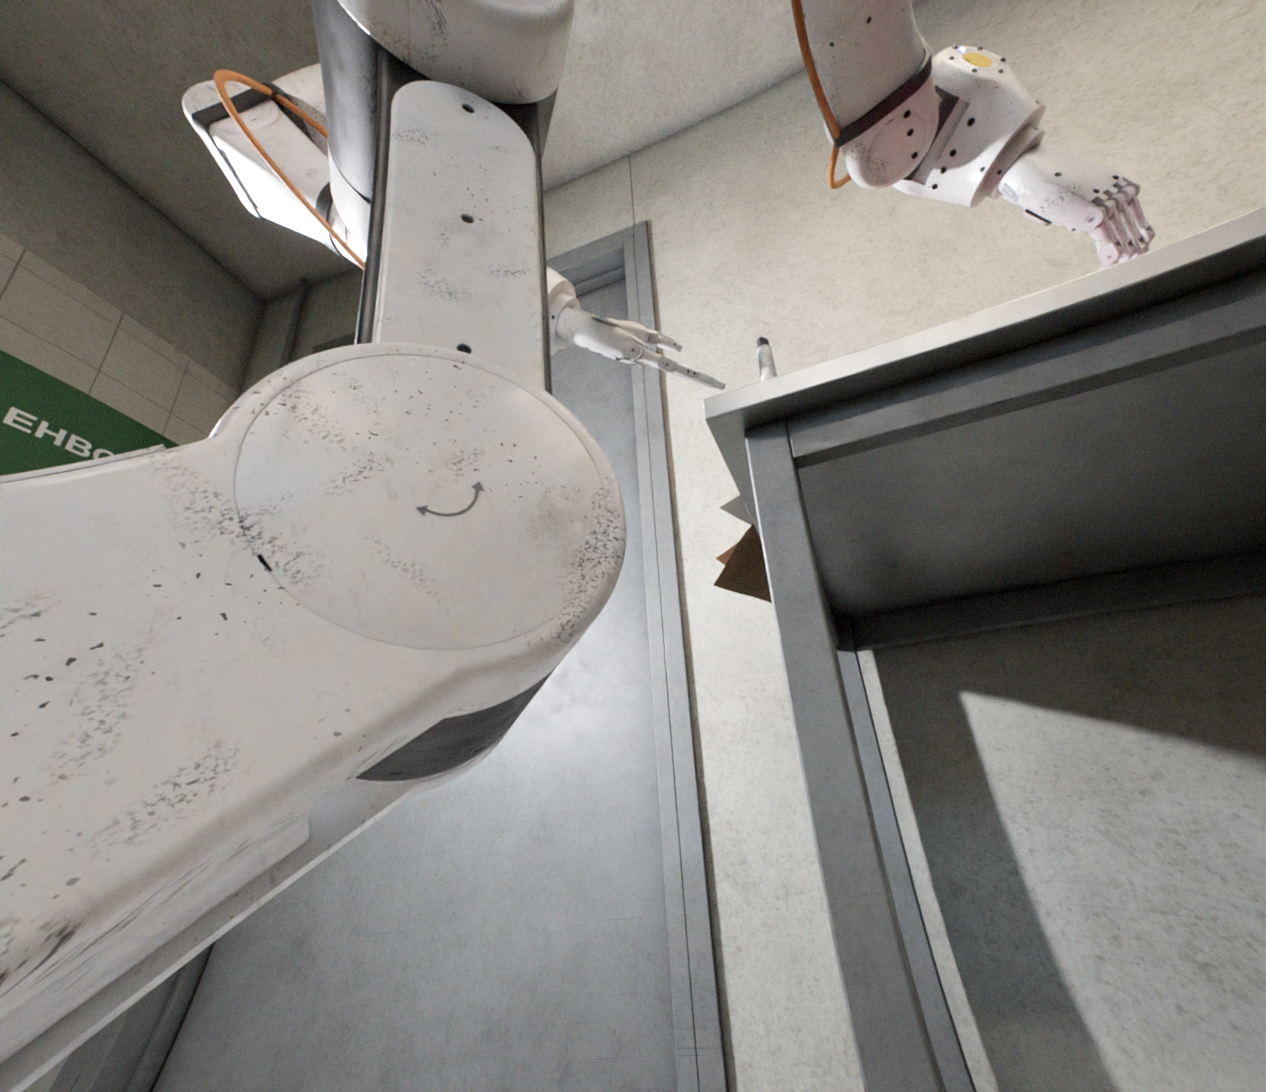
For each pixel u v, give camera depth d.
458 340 0.350
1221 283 0.550
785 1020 0.926
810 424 0.624
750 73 1.815
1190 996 0.832
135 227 2.005
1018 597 0.993
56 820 0.183
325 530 0.239
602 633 1.368
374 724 0.215
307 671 0.215
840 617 1.050
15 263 1.734
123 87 1.862
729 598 1.222
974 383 0.582
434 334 0.346
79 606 0.204
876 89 0.663
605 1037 1.057
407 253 0.366
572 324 0.696
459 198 0.402
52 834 0.181
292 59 1.776
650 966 1.073
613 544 0.282
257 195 0.841
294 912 1.343
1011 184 0.703
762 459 0.626
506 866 1.227
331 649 0.221
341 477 0.251
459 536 0.257
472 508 0.265
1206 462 0.750
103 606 0.206
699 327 1.556
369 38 0.457
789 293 1.500
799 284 1.501
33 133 1.894
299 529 0.236
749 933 0.981
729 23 1.731
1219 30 1.383
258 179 0.813
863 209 1.529
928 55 0.659
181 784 0.192
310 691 0.213
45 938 0.176
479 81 0.464
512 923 1.179
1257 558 0.926
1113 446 0.712
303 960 1.294
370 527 0.246
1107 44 1.467
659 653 1.210
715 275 1.612
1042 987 0.860
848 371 0.598
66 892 0.178
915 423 0.585
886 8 0.628
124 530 0.217
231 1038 1.283
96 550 0.212
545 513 0.277
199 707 0.201
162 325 1.973
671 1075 1.008
